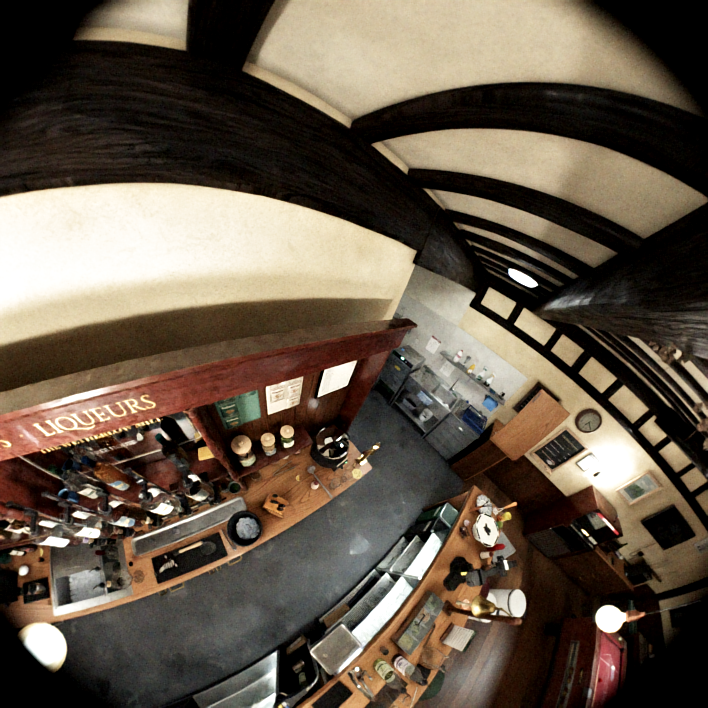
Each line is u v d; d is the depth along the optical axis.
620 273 0.194
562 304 0.622
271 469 1.227
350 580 1.172
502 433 1.932
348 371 1.230
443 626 0.441
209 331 0.510
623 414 0.942
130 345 0.338
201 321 0.472
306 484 1.219
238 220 0.371
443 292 2.806
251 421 0.915
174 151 0.167
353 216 0.552
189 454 0.698
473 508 1.171
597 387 1.237
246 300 0.539
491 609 0.320
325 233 0.559
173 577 0.406
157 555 0.454
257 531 0.797
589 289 0.364
